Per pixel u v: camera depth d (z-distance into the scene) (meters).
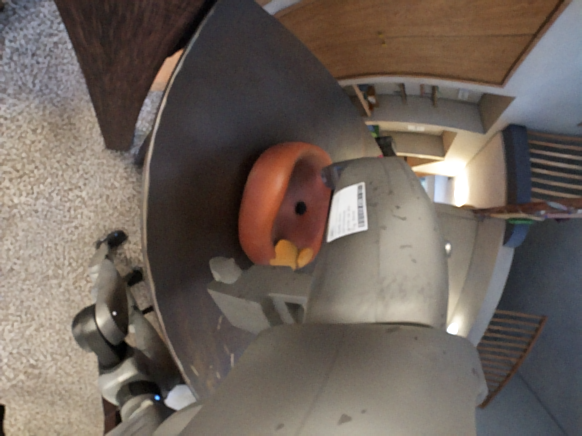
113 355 0.128
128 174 0.601
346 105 0.314
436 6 0.273
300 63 0.179
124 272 0.610
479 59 0.414
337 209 0.052
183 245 0.111
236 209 0.147
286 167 0.127
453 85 0.810
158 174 0.089
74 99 0.235
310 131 0.220
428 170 3.681
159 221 0.094
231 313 0.073
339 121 0.291
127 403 0.085
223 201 0.135
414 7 0.338
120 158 0.541
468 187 2.298
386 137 0.691
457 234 2.011
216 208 0.131
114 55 0.077
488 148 1.289
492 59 0.350
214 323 0.136
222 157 0.127
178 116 0.090
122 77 0.121
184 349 0.106
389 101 1.996
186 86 0.086
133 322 0.362
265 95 0.148
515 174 0.779
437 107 1.573
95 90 0.116
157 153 0.085
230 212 0.142
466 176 2.395
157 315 0.094
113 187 0.538
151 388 0.137
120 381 0.104
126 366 0.132
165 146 0.088
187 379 0.102
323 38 0.853
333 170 0.144
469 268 1.817
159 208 0.093
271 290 0.062
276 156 0.133
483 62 0.413
